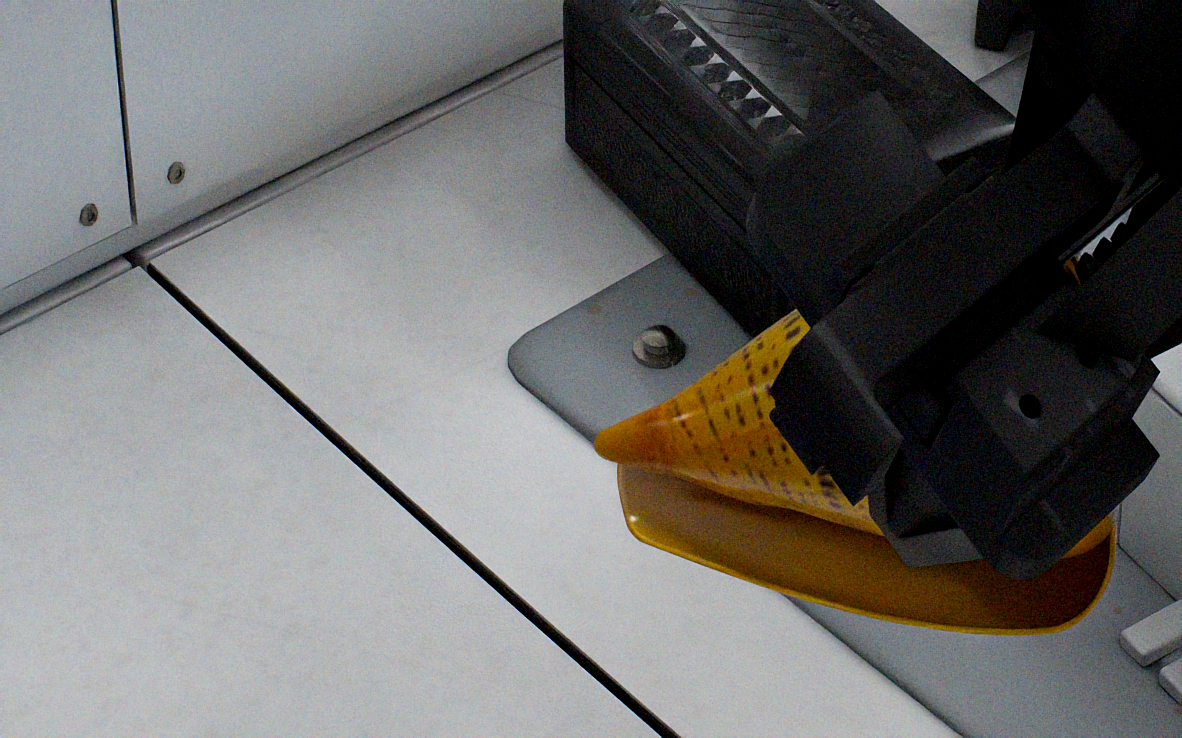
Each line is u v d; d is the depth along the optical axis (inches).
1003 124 29.15
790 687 24.81
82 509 26.49
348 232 30.51
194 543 26.15
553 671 24.89
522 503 26.81
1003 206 14.39
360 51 31.42
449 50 32.43
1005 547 14.30
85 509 26.49
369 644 25.09
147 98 29.38
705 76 29.64
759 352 18.30
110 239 29.70
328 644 25.07
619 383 28.27
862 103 15.48
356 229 30.56
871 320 13.78
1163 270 14.13
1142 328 14.34
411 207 30.94
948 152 28.72
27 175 28.52
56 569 25.75
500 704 24.52
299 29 30.65
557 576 25.95
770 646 25.25
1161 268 14.12
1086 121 14.75
